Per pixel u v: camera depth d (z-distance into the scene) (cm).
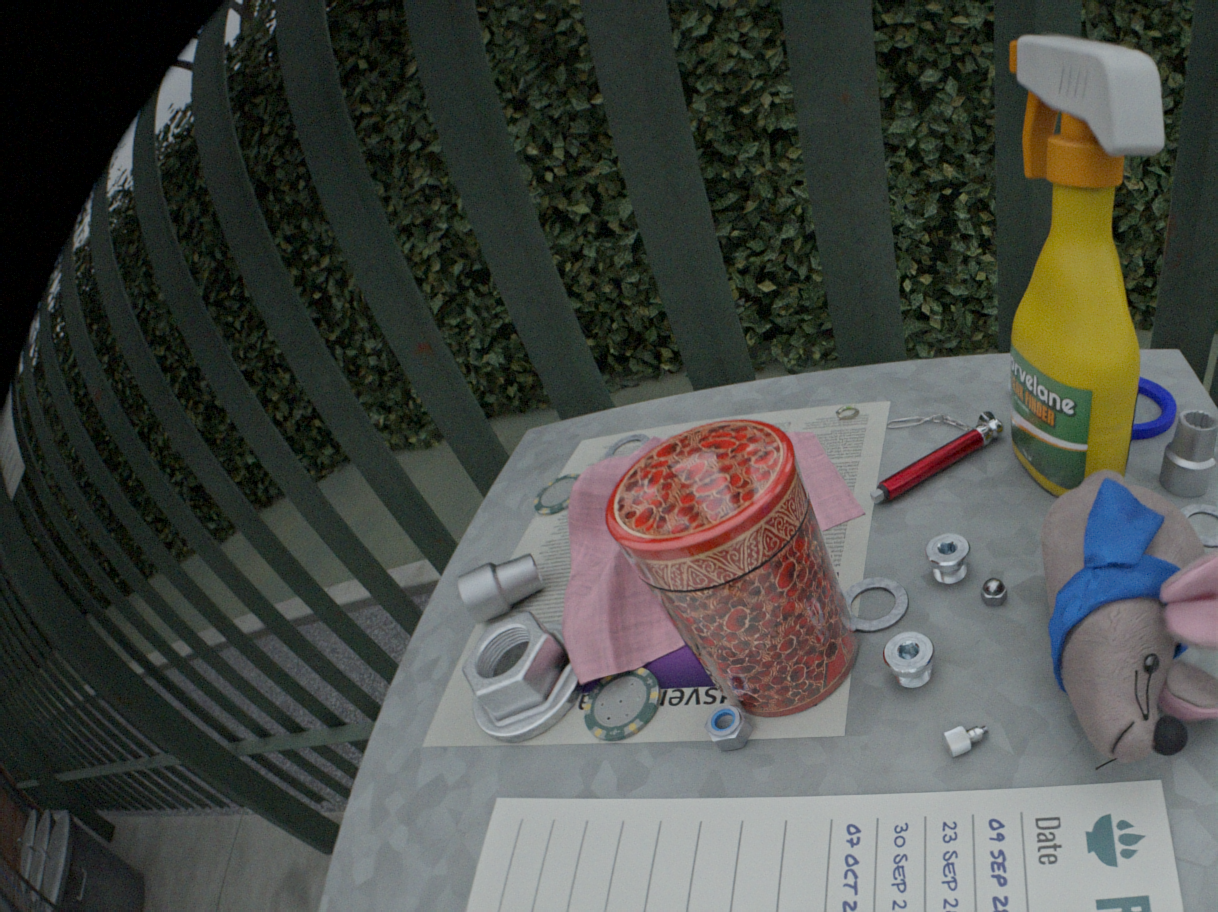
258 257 27.1
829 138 39.6
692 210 41.9
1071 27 33.9
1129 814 24.3
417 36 20.0
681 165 38.5
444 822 23.2
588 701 26.6
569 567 32.1
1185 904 22.5
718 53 119.5
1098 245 24.6
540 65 105.4
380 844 22.2
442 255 151.8
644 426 40.2
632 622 28.1
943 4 124.9
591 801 24.0
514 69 105.8
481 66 25.3
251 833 107.3
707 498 18.7
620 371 224.0
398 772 24.5
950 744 25.0
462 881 21.7
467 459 54.8
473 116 28.8
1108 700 21.5
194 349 28.5
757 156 157.0
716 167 153.4
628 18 27.3
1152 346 59.1
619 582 27.3
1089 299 25.8
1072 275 25.3
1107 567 22.7
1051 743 26.3
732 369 55.7
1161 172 172.6
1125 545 22.5
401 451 205.8
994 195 174.5
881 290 51.7
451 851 22.5
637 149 36.2
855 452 37.3
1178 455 33.6
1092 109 18.8
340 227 29.8
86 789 79.8
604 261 167.6
